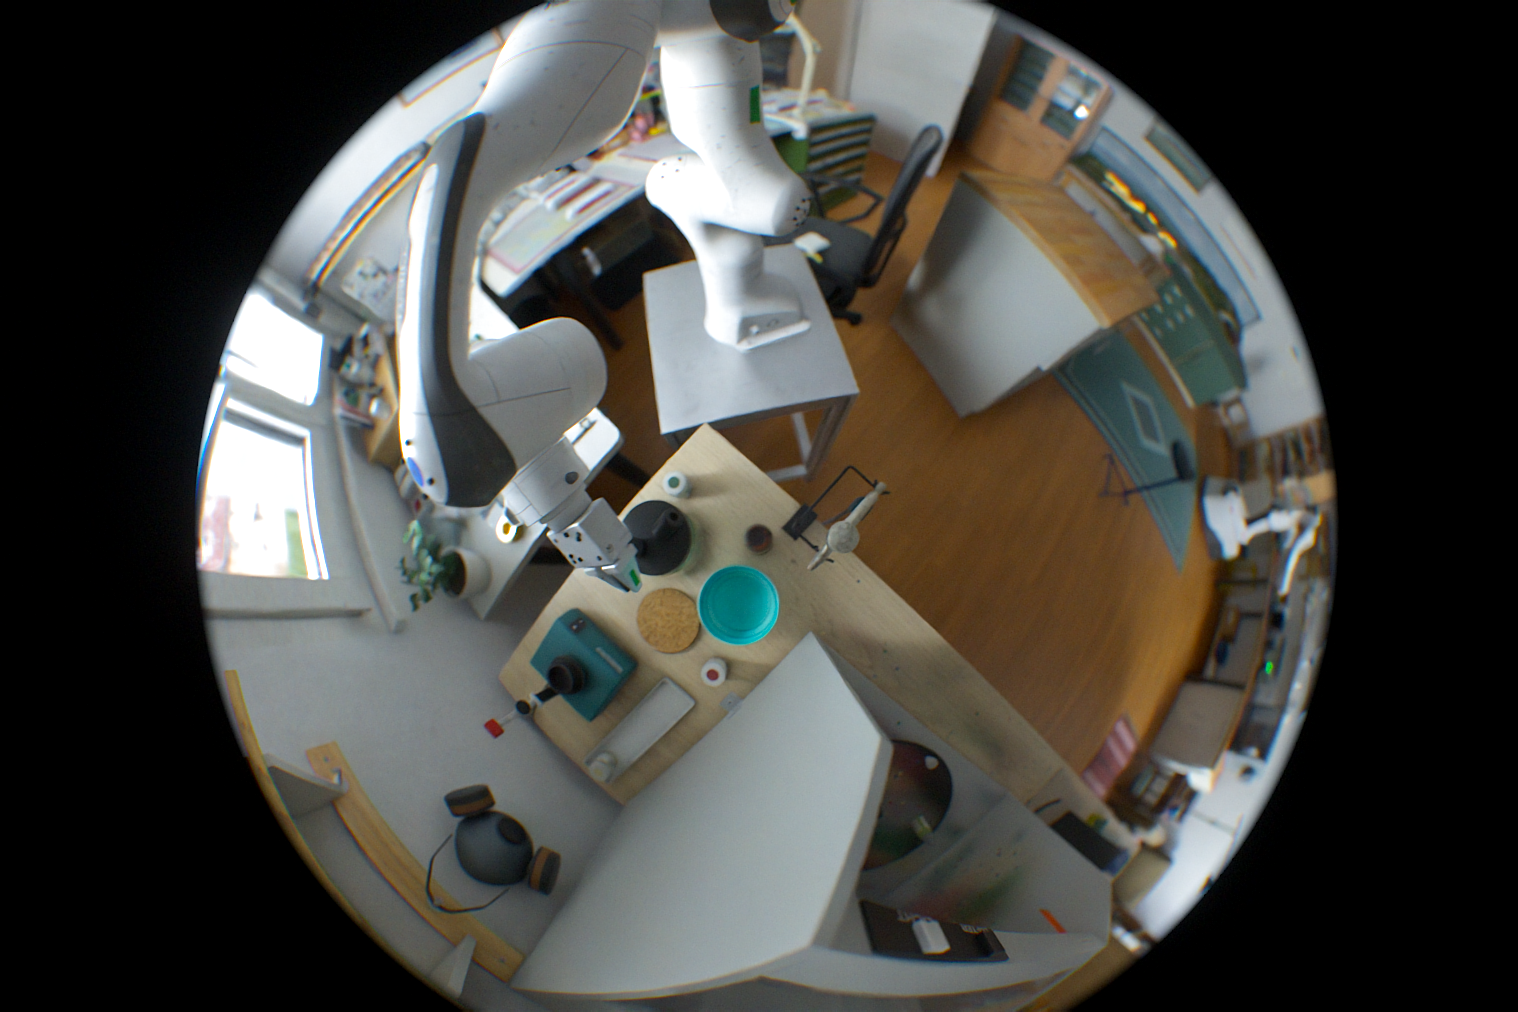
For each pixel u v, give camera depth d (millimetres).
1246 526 891
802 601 524
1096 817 429
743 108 189
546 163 95
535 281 1354
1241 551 1108
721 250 440
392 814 143
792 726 283
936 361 1378
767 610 493
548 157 90
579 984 61
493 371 159
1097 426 1449
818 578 527
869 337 1489
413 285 85
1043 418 1453
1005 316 879
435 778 252
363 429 508
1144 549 1376
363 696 227
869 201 1619
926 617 1359
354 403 435
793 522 531
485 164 64
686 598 519
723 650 517
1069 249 547
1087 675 1309
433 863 138
